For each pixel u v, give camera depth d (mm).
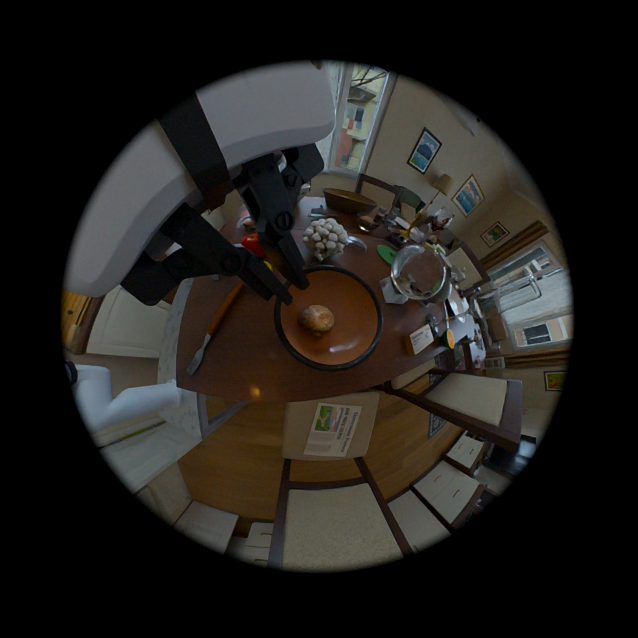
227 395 133
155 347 373
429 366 471
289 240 52
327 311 143
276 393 149
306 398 152
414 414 745
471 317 303
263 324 183
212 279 200
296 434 317
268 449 546
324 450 292
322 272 163
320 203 390
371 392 426
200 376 132
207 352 150
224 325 172
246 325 178
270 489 335
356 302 174
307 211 339
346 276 165
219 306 182
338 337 162
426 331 196
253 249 186
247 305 190
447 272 379
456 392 204
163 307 478
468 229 1074
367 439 322
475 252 1122
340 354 141
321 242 205
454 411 146
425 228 452
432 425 671
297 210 337
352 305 177
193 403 207
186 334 151
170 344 255
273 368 162
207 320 169
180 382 115
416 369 459
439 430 632
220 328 169
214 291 191
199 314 170
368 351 125
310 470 494
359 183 449
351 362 120
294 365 168
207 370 140
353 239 257
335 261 248
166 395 147
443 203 877
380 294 233
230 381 143
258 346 170
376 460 547
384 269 265
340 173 906
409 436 643
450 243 1560
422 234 492
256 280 54
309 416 353
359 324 165
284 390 153
